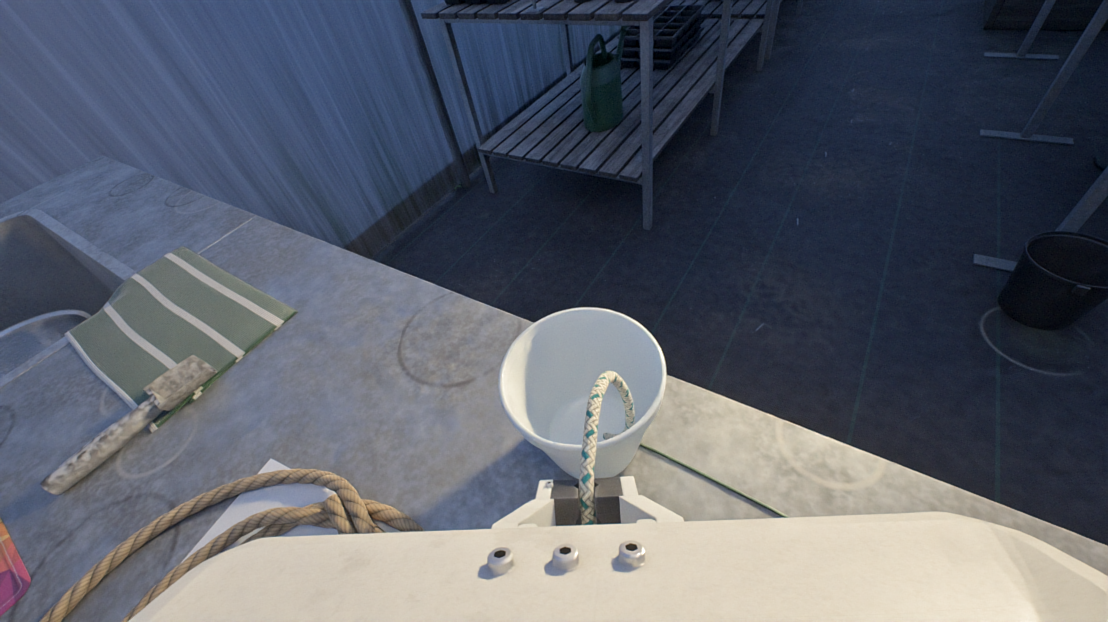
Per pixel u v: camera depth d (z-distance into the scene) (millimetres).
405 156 1981
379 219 1964
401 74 1846
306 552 113
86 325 507
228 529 308
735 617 83
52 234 743
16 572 323
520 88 2491
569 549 102
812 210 1786
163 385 406
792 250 1653
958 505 264
